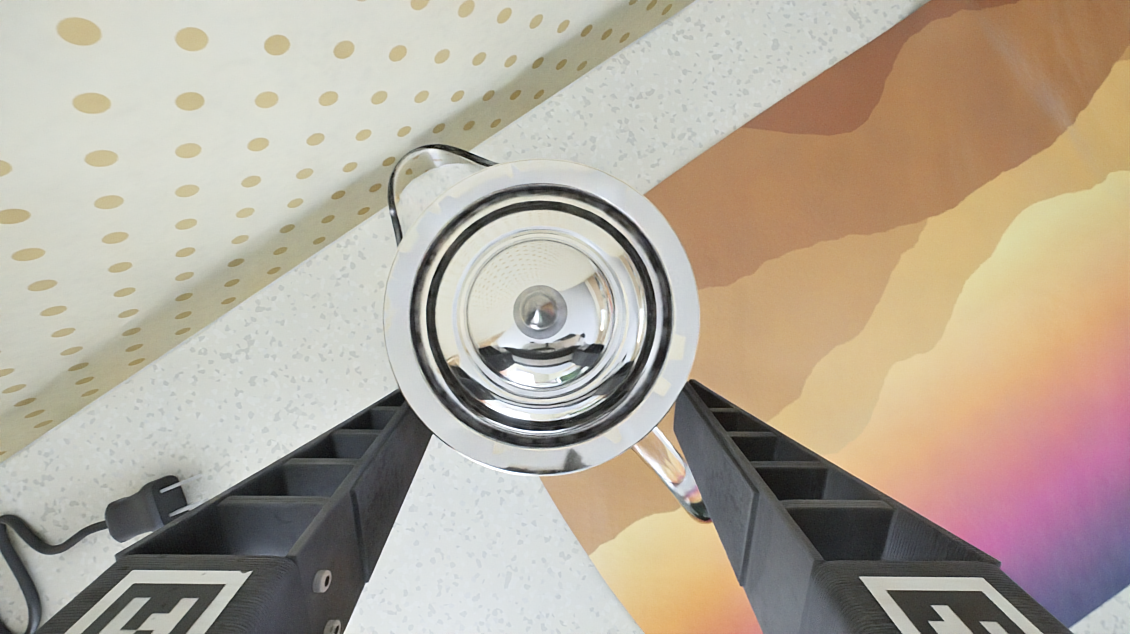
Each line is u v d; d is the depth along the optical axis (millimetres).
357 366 234
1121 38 245
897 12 246
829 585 59
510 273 90
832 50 245
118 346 261
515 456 100
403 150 261
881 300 237
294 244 280
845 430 232
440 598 228
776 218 239
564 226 99
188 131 162
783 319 236
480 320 90
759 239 238
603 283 92
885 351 235
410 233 102
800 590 65
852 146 241
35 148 135
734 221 239
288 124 189
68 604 55
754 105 243
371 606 228
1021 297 236
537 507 231
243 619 53
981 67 239
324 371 234
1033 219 239
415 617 228
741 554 82
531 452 100
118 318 237
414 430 111
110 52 125
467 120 274
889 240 238
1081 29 245
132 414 233
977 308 236
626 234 106
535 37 241
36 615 224
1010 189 240
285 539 76
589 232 99
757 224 239
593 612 228
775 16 245
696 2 246
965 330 235
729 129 242
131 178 165
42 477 231
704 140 242
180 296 254
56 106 129
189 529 70
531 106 310
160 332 276
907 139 241
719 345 235
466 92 247
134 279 217
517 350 88
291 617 61
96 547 229
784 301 236
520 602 229
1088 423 234
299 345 235
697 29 245
